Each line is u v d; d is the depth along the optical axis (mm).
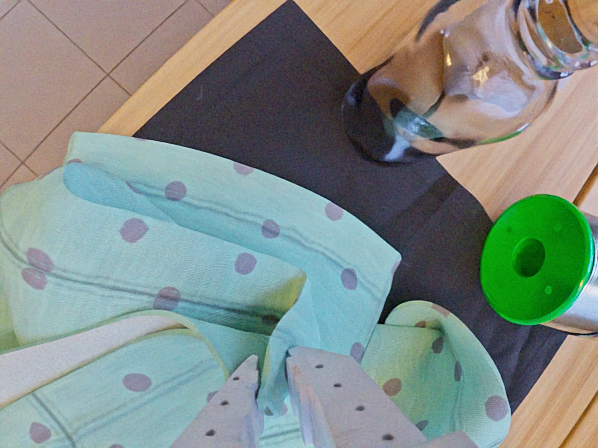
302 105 140
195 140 132
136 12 861
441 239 152
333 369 89
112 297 101
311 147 141
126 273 100
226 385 86
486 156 159
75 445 104
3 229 91
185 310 113
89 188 102
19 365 99
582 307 115
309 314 114
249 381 87
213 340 98
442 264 153
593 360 177
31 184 92
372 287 141
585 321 121
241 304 119
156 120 129
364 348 137
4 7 792
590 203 174
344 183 145
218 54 134
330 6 143
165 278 105
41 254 89
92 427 105
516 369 165
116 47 853
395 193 149
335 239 140
